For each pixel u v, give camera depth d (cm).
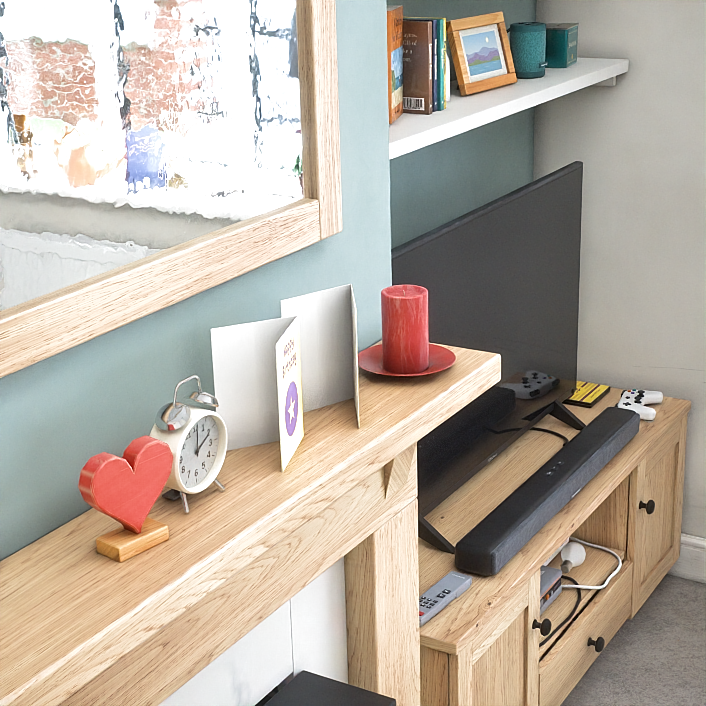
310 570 187.3
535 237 295.7
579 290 345.2
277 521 155.9
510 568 256.7
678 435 331.4
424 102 253.8
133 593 138.2
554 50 308.5
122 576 141.7
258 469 166.4
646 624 331.7
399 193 283.4
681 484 340.1
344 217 197.6
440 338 262.7
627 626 331.1
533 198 291.6
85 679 130.1
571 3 323.8
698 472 343.3
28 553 147.2
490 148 318.2
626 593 313.6
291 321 170.4
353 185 198.4
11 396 144.0
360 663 211.1
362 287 205.2
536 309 302.3
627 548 314.8
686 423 335.8
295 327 169.0
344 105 193.0
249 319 180.4
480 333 278.4
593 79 303.0
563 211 307.4
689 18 310.6
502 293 285.0
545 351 310.7
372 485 199.3
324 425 179.2
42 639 130.3
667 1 312.0
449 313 264.5
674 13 312.0
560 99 332.5
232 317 176.9
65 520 154.5
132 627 135.2
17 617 134.4
